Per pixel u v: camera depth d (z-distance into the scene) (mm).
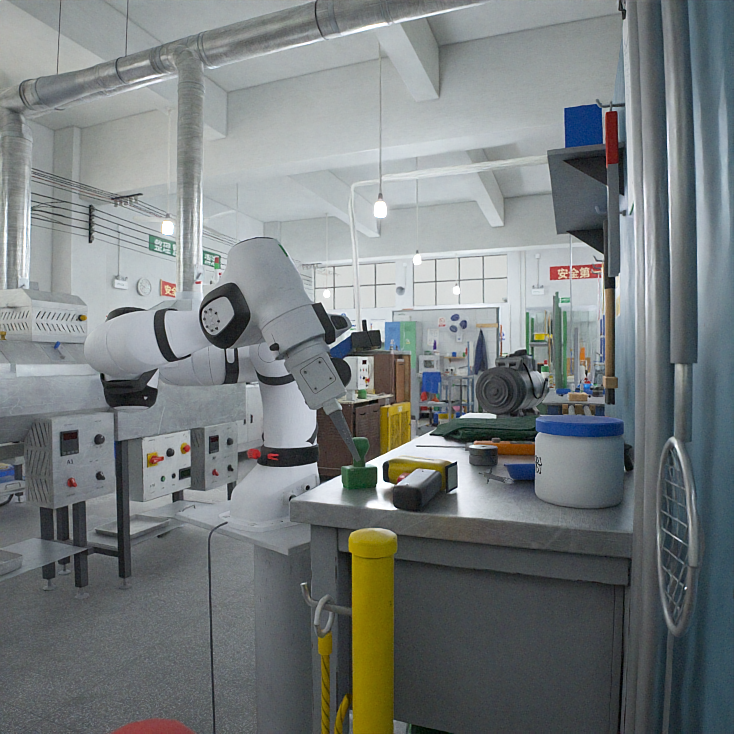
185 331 943
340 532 697
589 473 640
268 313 750
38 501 2005
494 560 627
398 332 9787
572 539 576
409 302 12670
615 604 618
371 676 460
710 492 413
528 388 1550
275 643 1059
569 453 648
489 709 672
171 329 928
